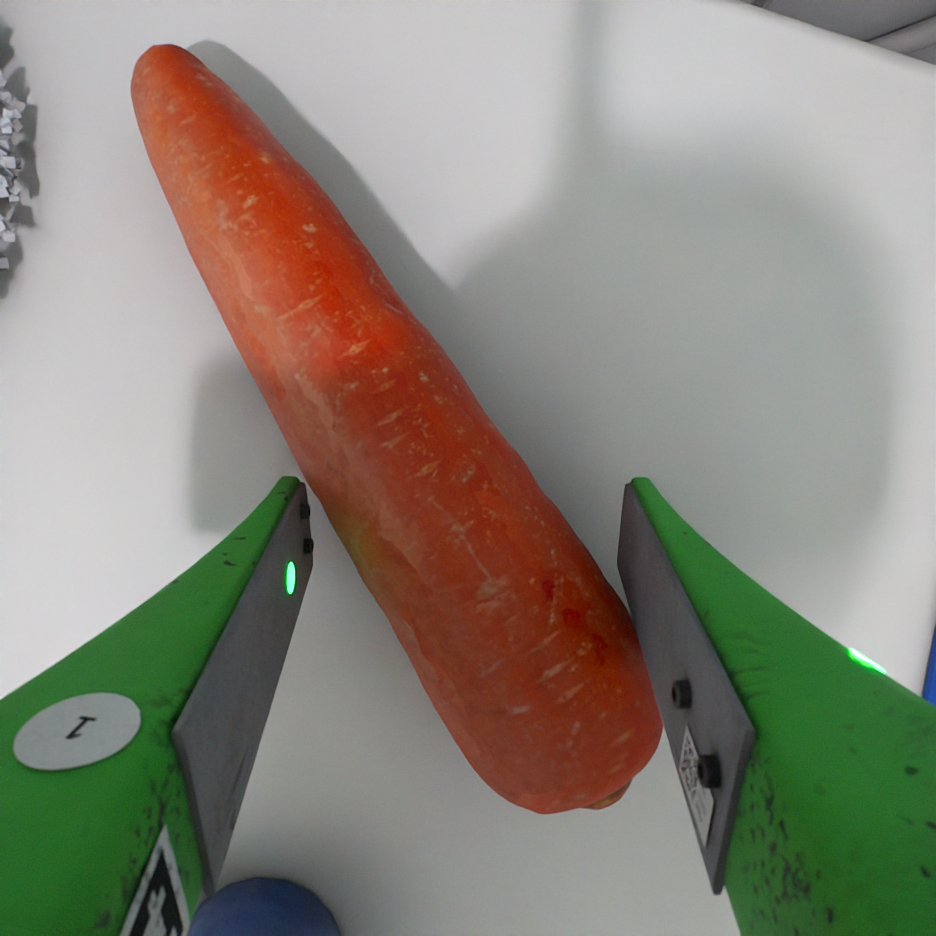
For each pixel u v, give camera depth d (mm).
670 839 165
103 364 160
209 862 88
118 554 160
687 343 164
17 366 159
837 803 71
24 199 159
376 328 130
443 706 131
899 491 166
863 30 230
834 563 166
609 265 163
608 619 130
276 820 162
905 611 166
